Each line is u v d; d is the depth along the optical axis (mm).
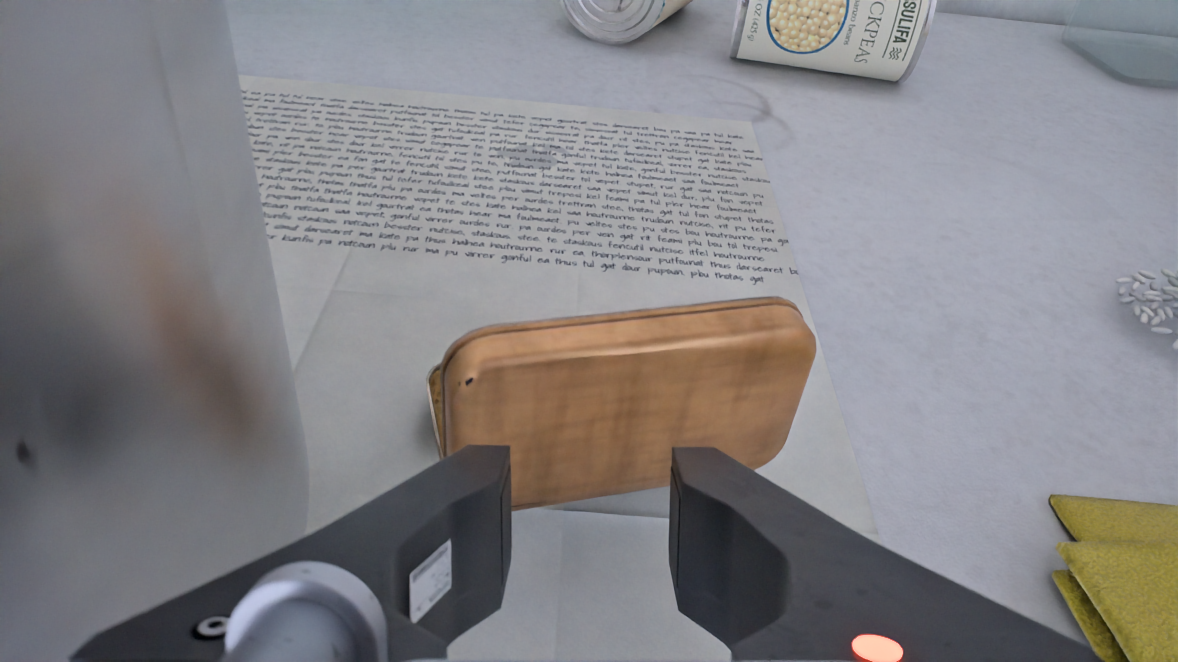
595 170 399
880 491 251
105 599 126
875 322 321
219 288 138
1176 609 209
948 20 655
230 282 143
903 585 109
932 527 242
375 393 265
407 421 257
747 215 377
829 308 326
